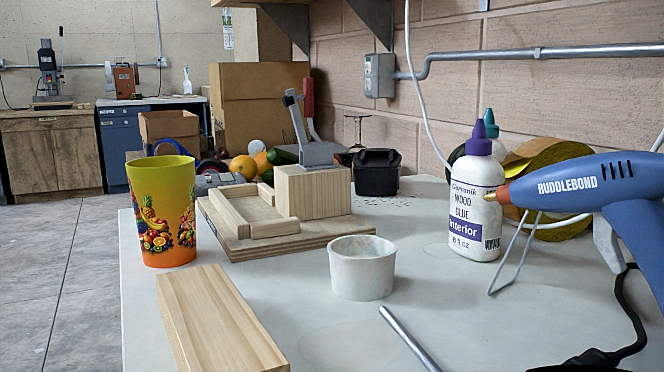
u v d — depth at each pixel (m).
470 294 0.527
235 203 0.824
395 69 1.185
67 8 4.712
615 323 0.463
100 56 4.901
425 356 0.403
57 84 4.710
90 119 4.469
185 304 0.434
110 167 4.617
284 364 0.344
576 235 0.696
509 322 0.469
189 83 5.080
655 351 0.418
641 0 0.623
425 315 0.485
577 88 0.723
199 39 5.216
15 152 4.302
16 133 4.275
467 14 0.932
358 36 1.343
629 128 0.656
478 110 0.932
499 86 0.870
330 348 0.432
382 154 0.994
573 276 0.565
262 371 0.338
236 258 0.623
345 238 0.564
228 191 0.851
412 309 0.497
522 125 0.830
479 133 0.593
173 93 5.231
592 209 0.440
